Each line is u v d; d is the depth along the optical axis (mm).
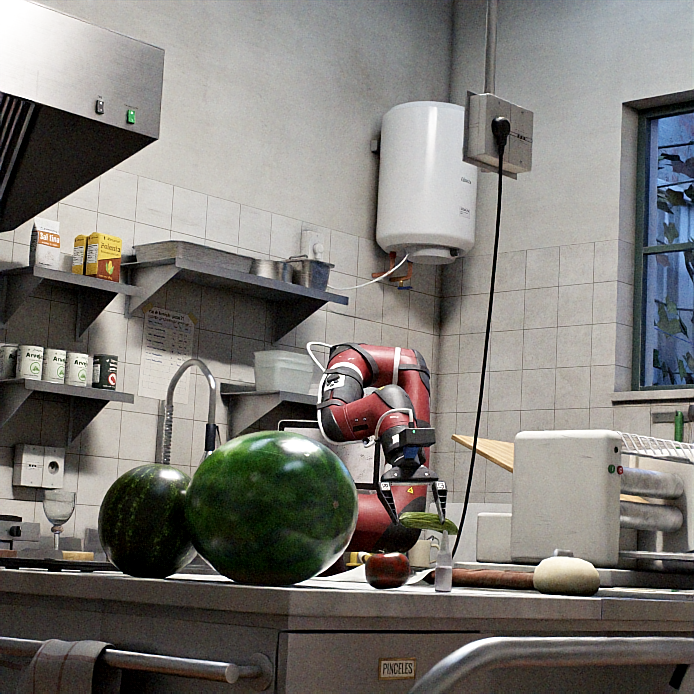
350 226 5733
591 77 5758
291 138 5528
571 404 5623
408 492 3664
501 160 2979
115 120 3970
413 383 3785
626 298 5602
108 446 4849
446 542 2308
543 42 5930
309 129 5599
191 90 5188
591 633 3189
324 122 5660
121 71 3993
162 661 2071
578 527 3185
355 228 5752
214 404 4810
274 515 2132
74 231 4798
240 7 5378
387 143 5684
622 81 5663
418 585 3019
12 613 2428
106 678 2198
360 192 5784
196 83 5207
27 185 4434
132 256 4962
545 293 5766
